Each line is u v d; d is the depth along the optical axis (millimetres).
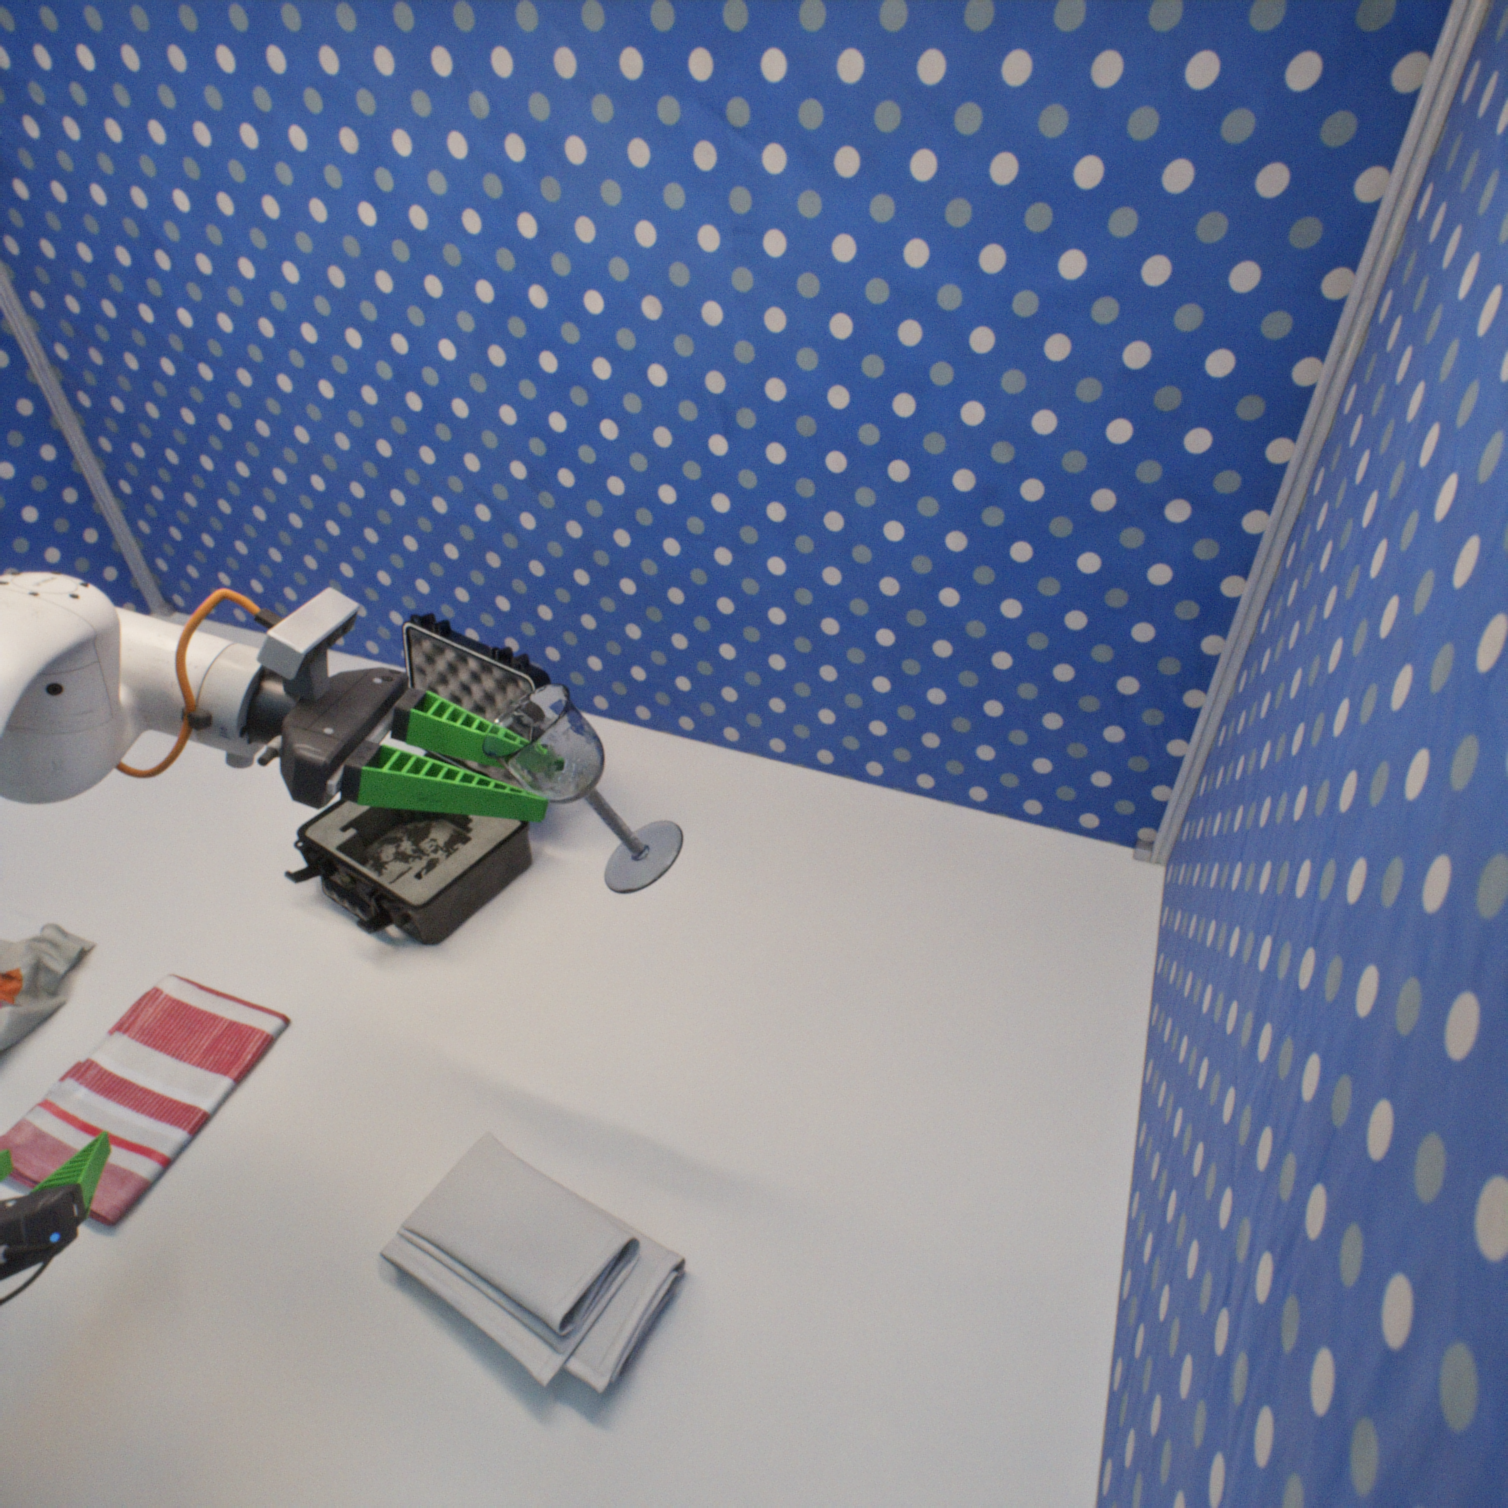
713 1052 992
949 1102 944
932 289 893
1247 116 733
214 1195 889
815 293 936
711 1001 1040
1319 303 787
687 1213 867
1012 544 1016
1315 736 617
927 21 772
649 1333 792
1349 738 542
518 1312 767
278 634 603
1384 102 699
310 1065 991
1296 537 853
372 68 968
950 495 1010
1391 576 538
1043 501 975
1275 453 867
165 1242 857
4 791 582
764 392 1019
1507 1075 292
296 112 1029
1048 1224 852
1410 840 415
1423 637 461
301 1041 1013
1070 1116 930
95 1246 856
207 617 1665
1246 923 680
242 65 1020
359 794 633
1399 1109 360
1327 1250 395
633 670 1346
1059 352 885
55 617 537
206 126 1081
